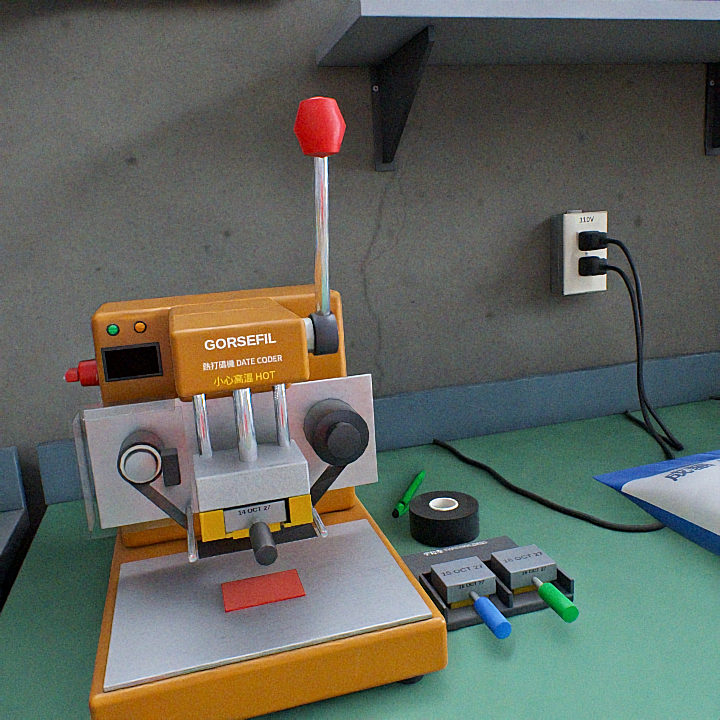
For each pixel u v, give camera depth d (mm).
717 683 465
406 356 1013
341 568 539
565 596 568
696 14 793
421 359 1020
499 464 894
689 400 1104
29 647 560
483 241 1013
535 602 562
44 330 870
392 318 996
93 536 761
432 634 468
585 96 1015
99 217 864
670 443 917
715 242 1126
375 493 827
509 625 506
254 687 438
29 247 848
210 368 438
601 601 570
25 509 858
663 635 520
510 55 911
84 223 860
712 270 1134
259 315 476
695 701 449
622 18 769
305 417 570
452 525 675
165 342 578
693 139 1079
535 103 996
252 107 890
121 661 440
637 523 704
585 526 705
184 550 596
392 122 886
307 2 885
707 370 1103
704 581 589
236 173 900
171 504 546
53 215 849
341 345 622
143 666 433
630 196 1067
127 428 534
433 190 978
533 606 561
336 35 785
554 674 485
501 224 1016
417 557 648
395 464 920
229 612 488
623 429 999
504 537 676
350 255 962
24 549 913
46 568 693
